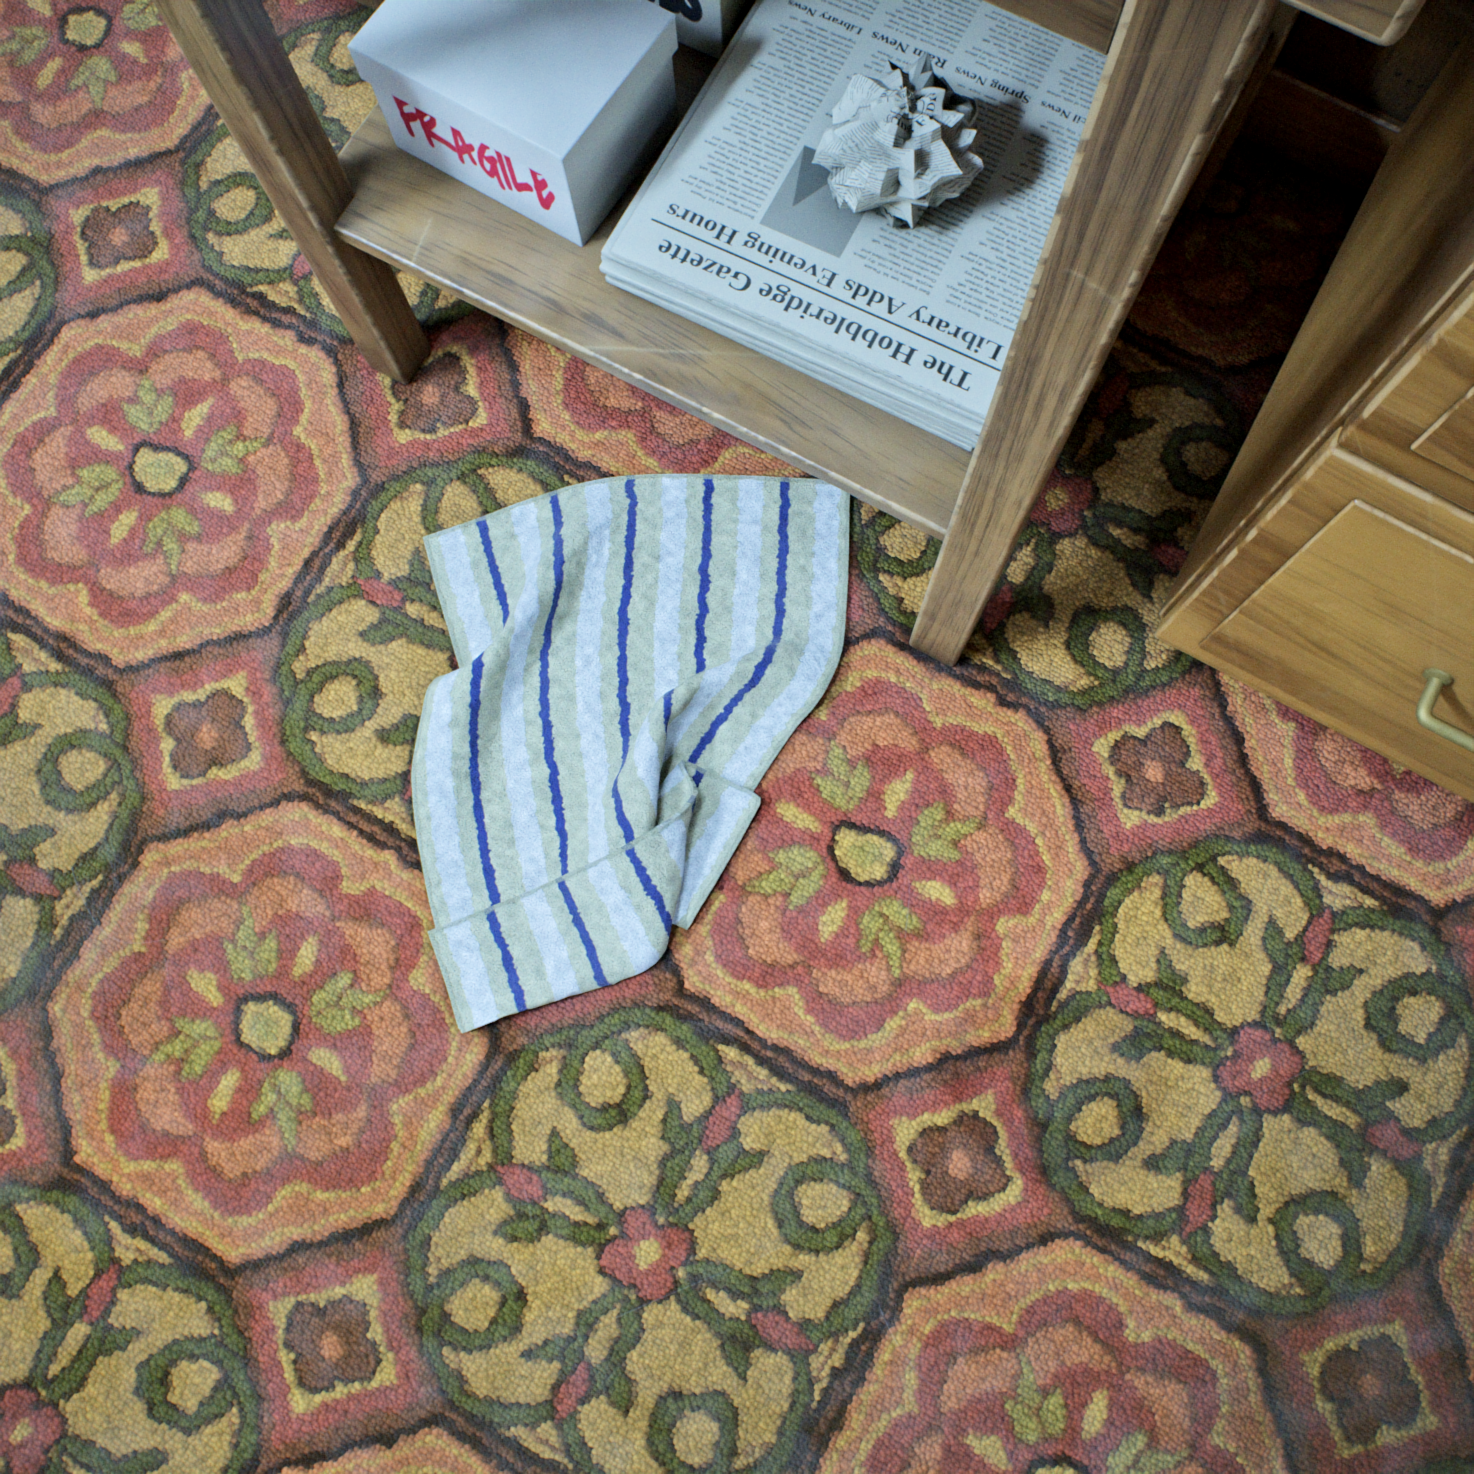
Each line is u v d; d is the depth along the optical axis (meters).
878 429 0.851
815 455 0.847
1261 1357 0.921
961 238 0.833
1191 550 0.957
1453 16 0.951
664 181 0.844
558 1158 0.955
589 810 1.002
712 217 0.837
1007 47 0.866
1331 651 0.819
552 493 1.070
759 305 0.822
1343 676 0.841
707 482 1.071
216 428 1.090
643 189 0.849
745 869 1.003
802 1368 0.922
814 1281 0.935
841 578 1.052
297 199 0.849
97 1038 0.976
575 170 0.808
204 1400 0.918
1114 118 0.432
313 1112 0.964
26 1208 0.948
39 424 1.093
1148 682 1.035
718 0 0.861
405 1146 0.958
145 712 1.034
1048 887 0.999
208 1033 0.977
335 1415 0.915
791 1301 0.932
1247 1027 0.974
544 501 1.068
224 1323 0.930
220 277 1.123
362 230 0.888
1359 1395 0.914
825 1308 0.931
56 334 1.112
